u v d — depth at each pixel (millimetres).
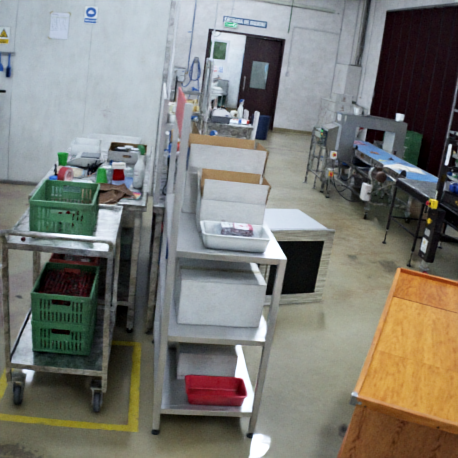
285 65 13455
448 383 1816
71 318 2614
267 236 2384
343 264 5153
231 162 2712
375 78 11898
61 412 2586
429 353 2017
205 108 7112
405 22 10578
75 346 2666
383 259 5436
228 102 17256
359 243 5839
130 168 3769
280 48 13456
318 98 13811
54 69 5982
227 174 2655
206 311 2487
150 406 2750
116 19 5889
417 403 1682
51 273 2871
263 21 13046
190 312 2478
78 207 2461
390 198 7771
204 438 2563
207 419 2711
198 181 2630
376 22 11963
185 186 2729
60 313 2618
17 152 6229
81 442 2402
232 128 7063
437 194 4761
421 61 9913
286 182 8250
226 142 2987
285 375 3200
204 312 2487
